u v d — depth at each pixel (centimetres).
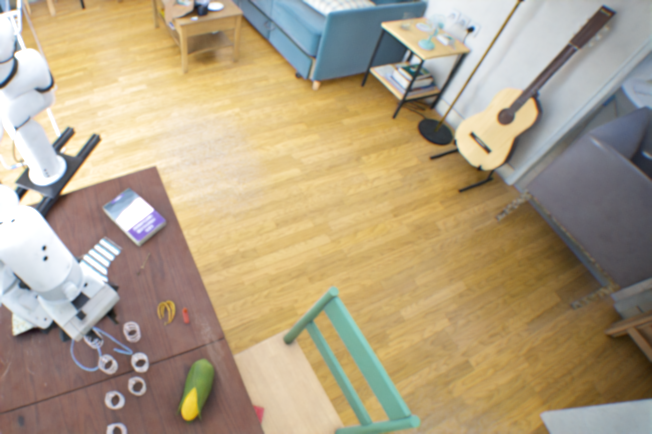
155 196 110.8
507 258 176.3
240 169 212.4
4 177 216.4
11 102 85.6
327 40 214.6
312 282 173.8
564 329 153.9
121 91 256.1
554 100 161.3
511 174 199.0
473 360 149.6
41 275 44.2
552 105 163.1
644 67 229.5
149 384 82.4
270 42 287.6
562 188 146.2
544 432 130.8
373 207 196.1
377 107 241.6
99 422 78.0
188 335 88.3
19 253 40.2
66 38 303.9
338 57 230.0
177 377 83.1
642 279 123.9
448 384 145.0
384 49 236.2
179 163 216.2
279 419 102.4
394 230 187.8
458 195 199.5
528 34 161.9
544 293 164.6
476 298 165.3
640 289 162.3
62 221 107.1
